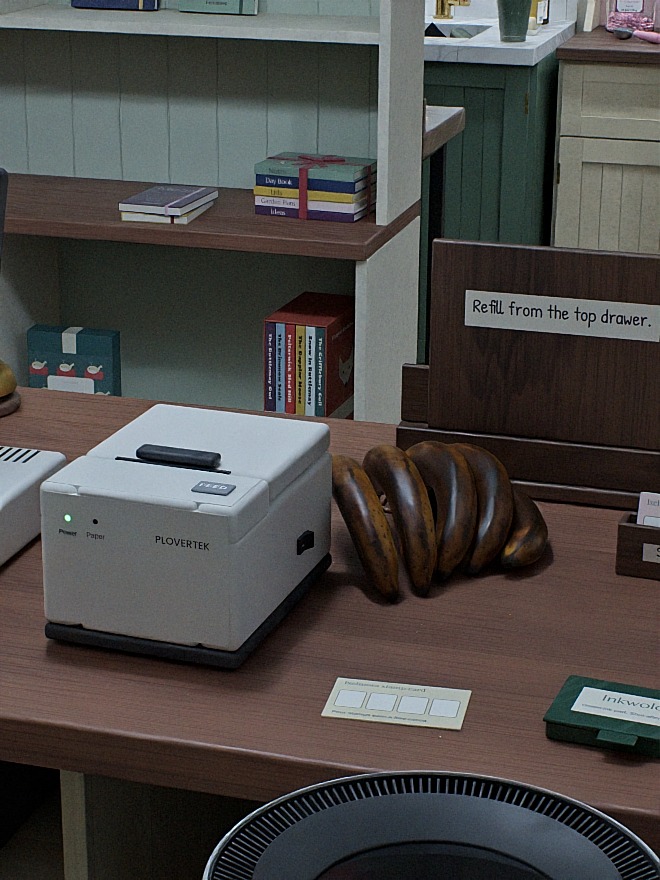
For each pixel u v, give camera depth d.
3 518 1.430
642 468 1.559
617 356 1.540
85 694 1.246
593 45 4.586
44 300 3.268
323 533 1.413
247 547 1.262
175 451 1.317
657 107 4.566
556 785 1.137
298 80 3.084
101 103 3.194
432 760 1.165
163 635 1.281
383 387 2.989
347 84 3.062
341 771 1.159
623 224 4.678
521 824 1.027
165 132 3.178
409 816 1.037
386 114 2.854
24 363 3.215
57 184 3.188
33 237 3.200
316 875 0.993
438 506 1.450
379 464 1.450
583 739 1.183
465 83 4.551
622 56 4.508
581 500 1.578
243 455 1.334
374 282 2.869
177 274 3.252
